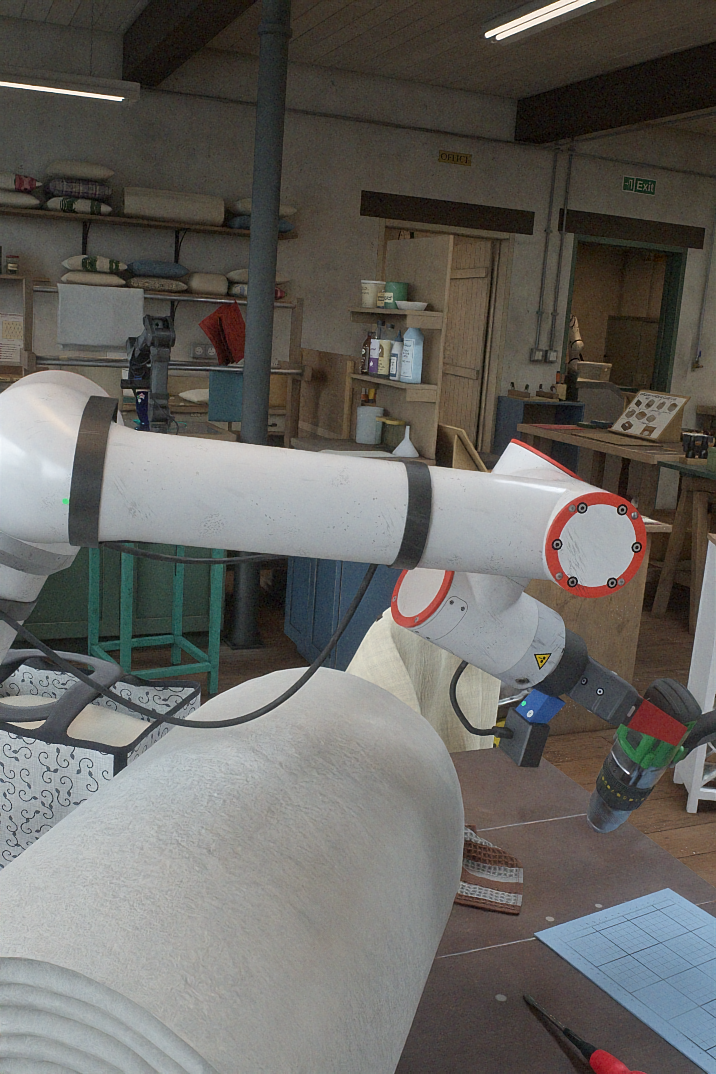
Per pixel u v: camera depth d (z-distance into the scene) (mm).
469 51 6078
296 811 749
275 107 3890
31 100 6101
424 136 7095
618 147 7695
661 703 989
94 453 670
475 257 8018
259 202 3963
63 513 676
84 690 1135
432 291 3749
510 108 7292
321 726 882
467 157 7248
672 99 5779
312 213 6916
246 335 4093
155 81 6198
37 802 1090
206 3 4506
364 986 664
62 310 4414
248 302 4062
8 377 6220
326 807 773
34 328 6402
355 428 4544
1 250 6110
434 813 895
